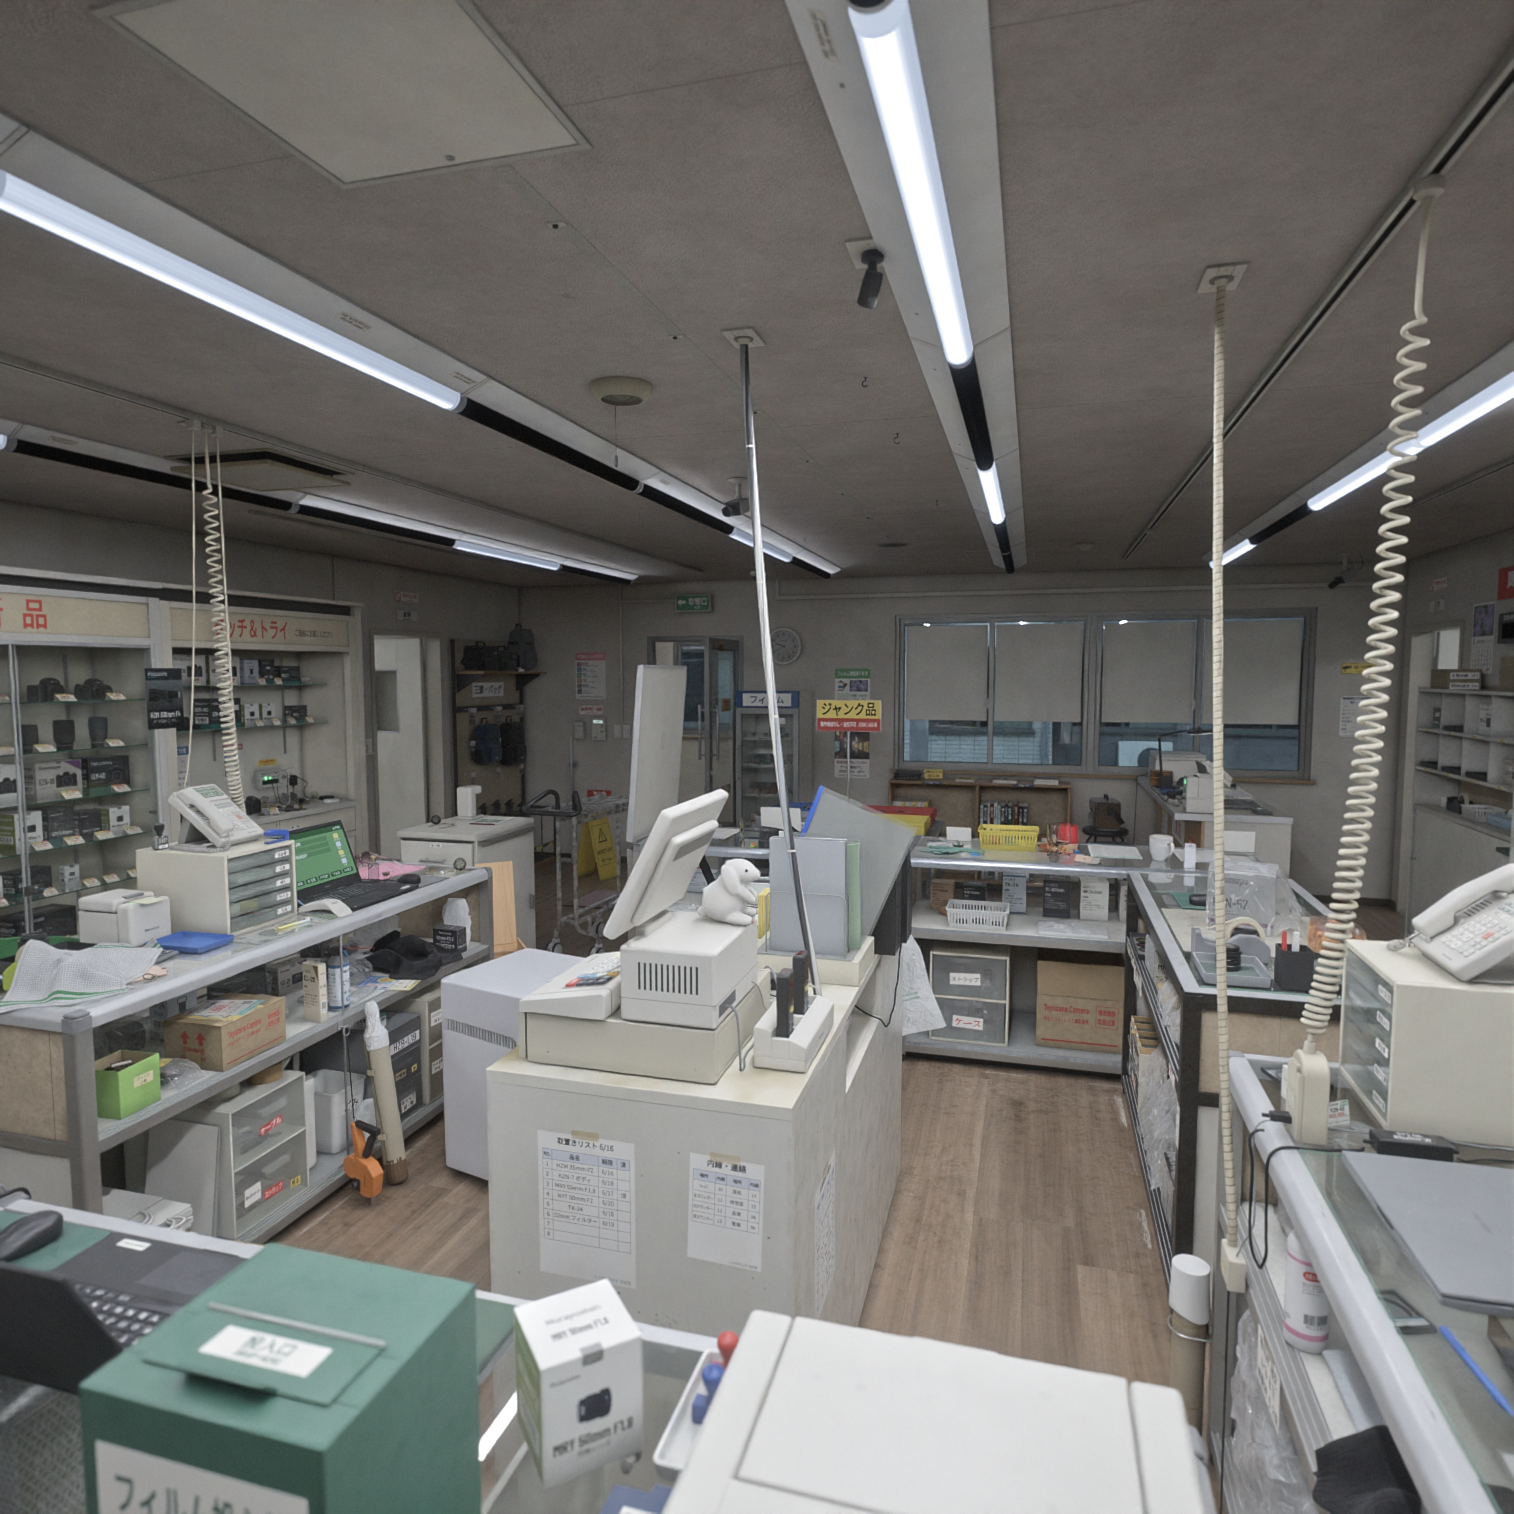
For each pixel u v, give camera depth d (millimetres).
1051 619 7662
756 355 2442
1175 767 7047
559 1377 951
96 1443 723
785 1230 1804
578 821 5642
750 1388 862
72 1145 2298
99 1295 1222
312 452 3456
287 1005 3274
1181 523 5196
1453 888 5448
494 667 8036
